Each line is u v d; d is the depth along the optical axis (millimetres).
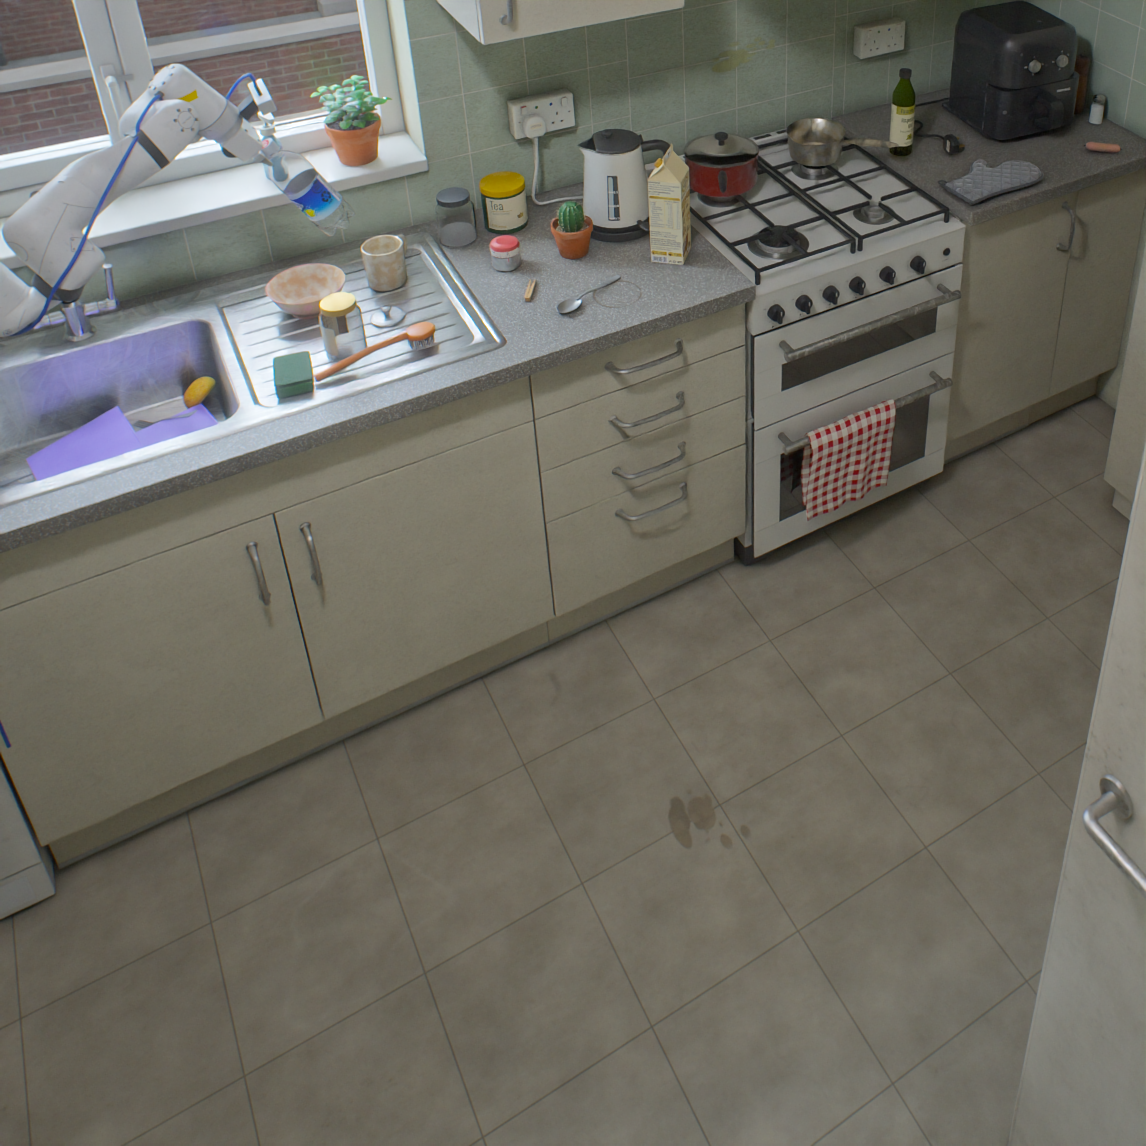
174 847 2415
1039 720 2744
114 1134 1990
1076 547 3214
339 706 2514
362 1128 2009
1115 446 3199
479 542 2545
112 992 2178
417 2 2590
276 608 2329
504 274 2635
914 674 2841
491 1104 2046
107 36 2428
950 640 2931
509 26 2390
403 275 2579
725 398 2781
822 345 2758
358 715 2638
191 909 2311
